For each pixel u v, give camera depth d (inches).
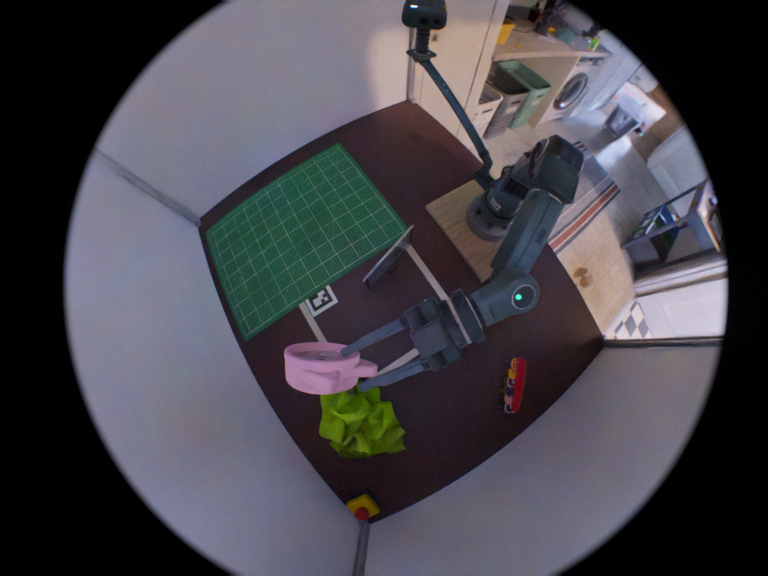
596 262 57.90
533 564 7.32
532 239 10.18
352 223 26.54
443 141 29.38
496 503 14.50
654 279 47.68
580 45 34.20
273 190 27.60
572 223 60.16
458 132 49.85
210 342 19.12
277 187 27.69
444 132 29.78
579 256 58.17
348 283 25.26
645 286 51.46
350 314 24.60
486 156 20.92
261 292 24.89
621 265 57.88
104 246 10.09
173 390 11.78
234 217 26.88
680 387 9.96
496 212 21.64
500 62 50.59
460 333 9.75
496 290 9.91
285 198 27.31
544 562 7.04
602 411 15.59
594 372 21.32
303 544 11.47
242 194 27.72
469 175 28.20
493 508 14.13
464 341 9.94
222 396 16.47
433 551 12.40
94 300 8.13
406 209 27.05
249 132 21.92
